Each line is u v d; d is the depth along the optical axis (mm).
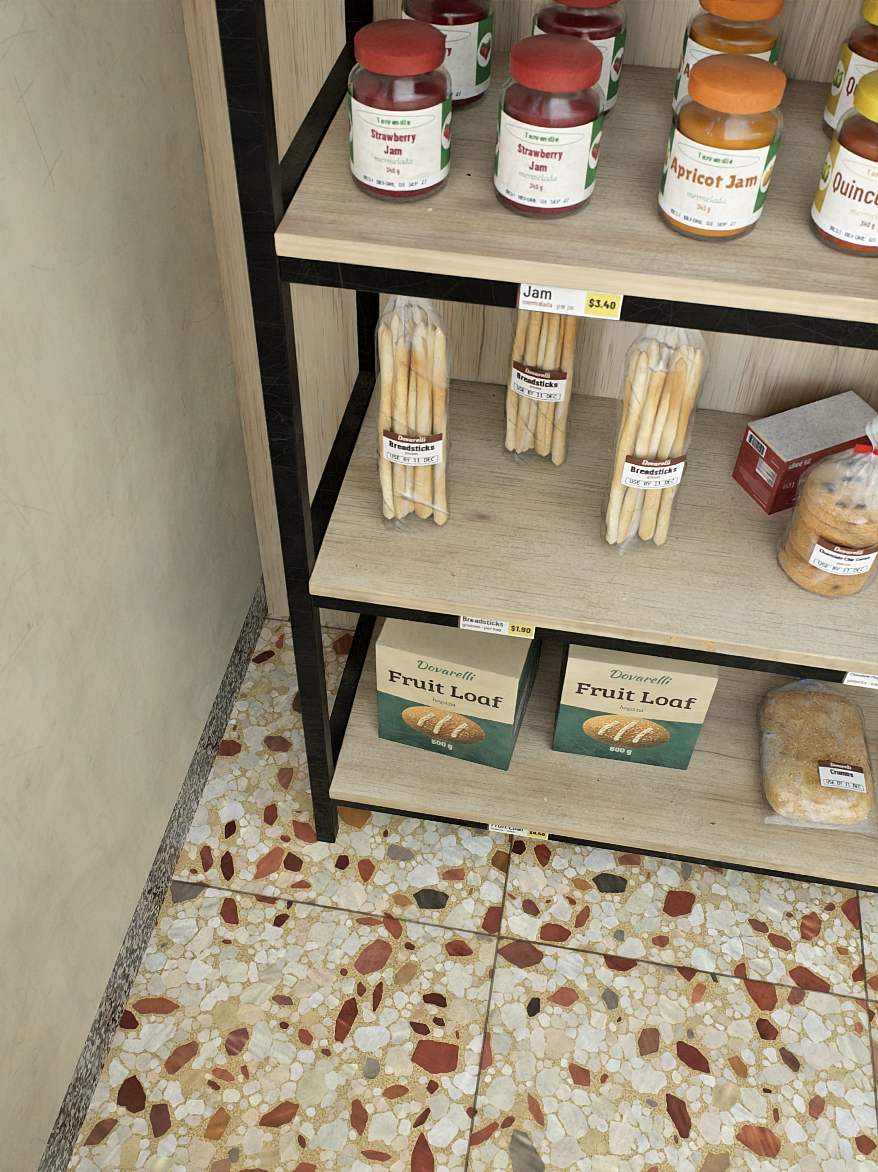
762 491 1137
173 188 1102
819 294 753
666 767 1383
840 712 1395
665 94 953
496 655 1255
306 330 1310
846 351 1172
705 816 1338
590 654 1258
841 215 767
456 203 823
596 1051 1287
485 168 860
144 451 1124
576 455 1199
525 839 1469
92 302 957
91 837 1128
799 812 1315
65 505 961
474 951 1364
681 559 1098
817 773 1329
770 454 1105
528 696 1426
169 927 1376
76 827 1086
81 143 896
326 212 811
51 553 947
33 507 903
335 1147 1212
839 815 1311
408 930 1380
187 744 1406
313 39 1057
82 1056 1191
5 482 851
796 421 1128
